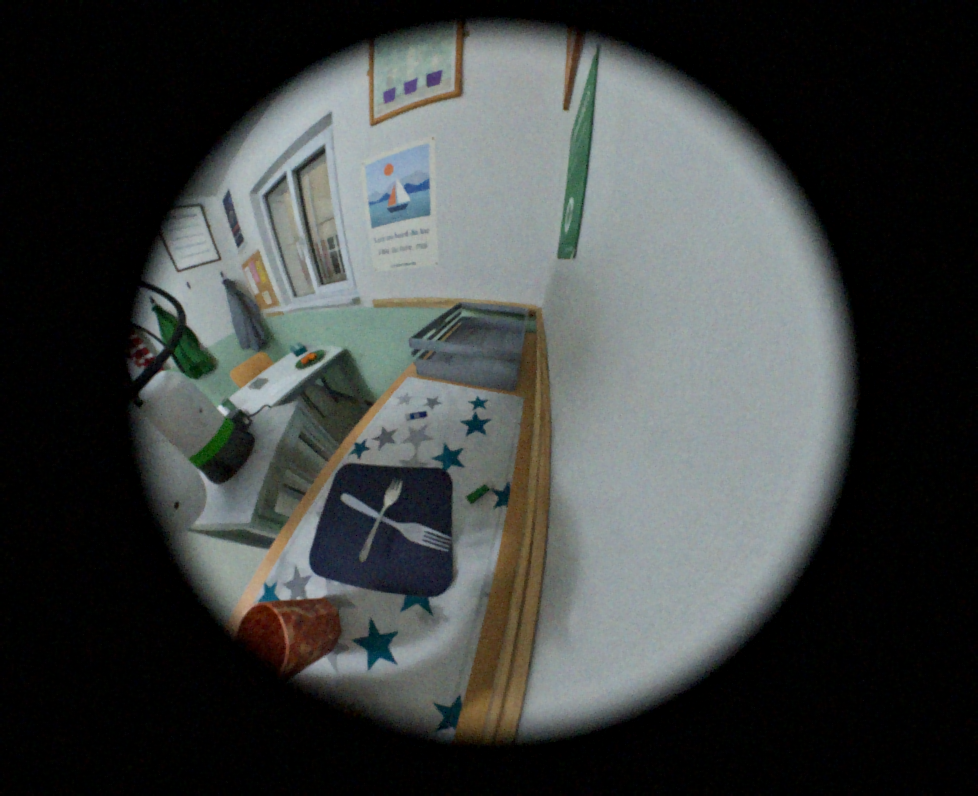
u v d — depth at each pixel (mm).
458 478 277
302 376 828
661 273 50
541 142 307
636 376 69
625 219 72
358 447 300
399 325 921
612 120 51
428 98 210
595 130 81
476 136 319
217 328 713
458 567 170
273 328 1257
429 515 219
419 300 780
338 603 99
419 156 374
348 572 132
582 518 84
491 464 301
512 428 366
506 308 674
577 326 176
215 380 755
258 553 416
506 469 294
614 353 93
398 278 741
